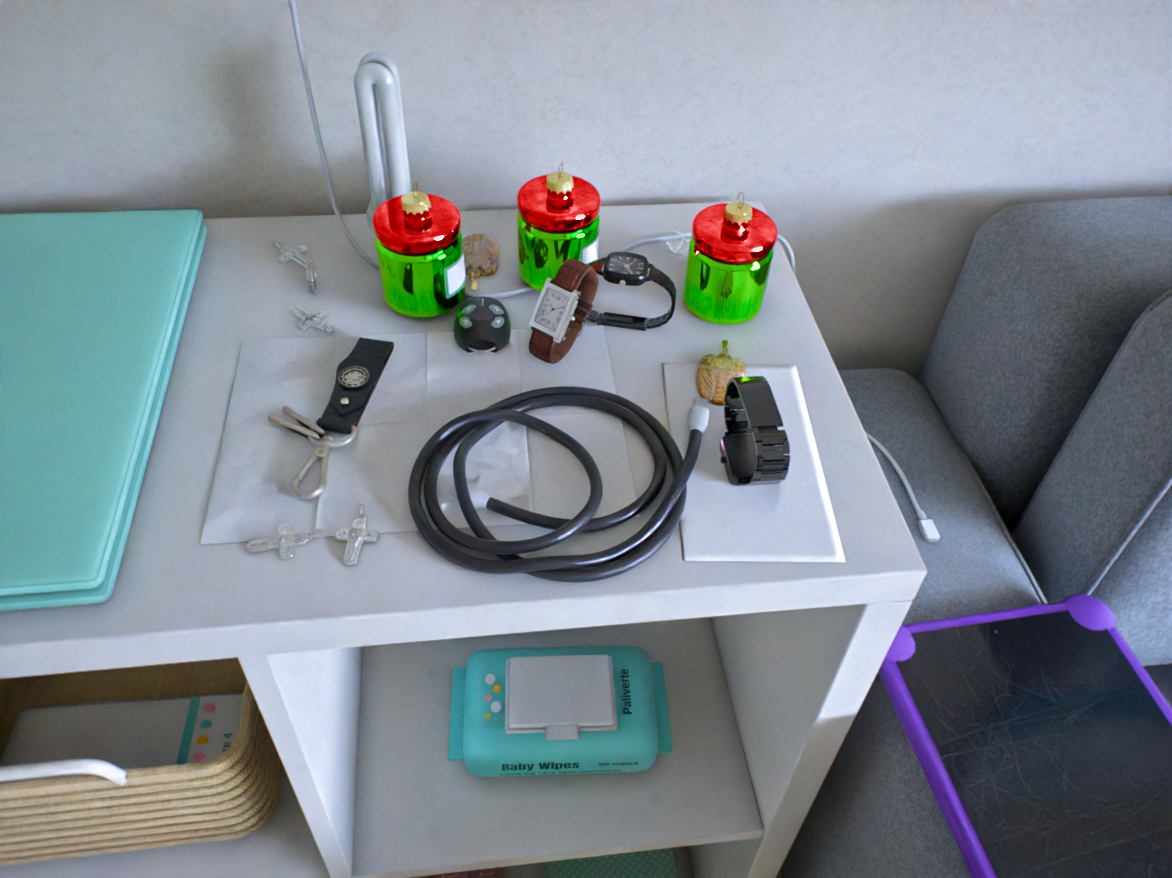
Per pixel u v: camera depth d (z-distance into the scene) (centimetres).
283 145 75.0
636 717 83.0
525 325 68.7
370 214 70.0
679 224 78.4
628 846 80.9
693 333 68.9
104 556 50.7
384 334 67.4
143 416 57.9
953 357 87.9
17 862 76.9
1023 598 75.0
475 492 56.0
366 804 82.3
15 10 65.8
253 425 60.7
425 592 52.5
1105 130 83.5
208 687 88.6
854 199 85.3
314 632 51.8
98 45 68.0
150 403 59.0
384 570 53.4
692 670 92.6
